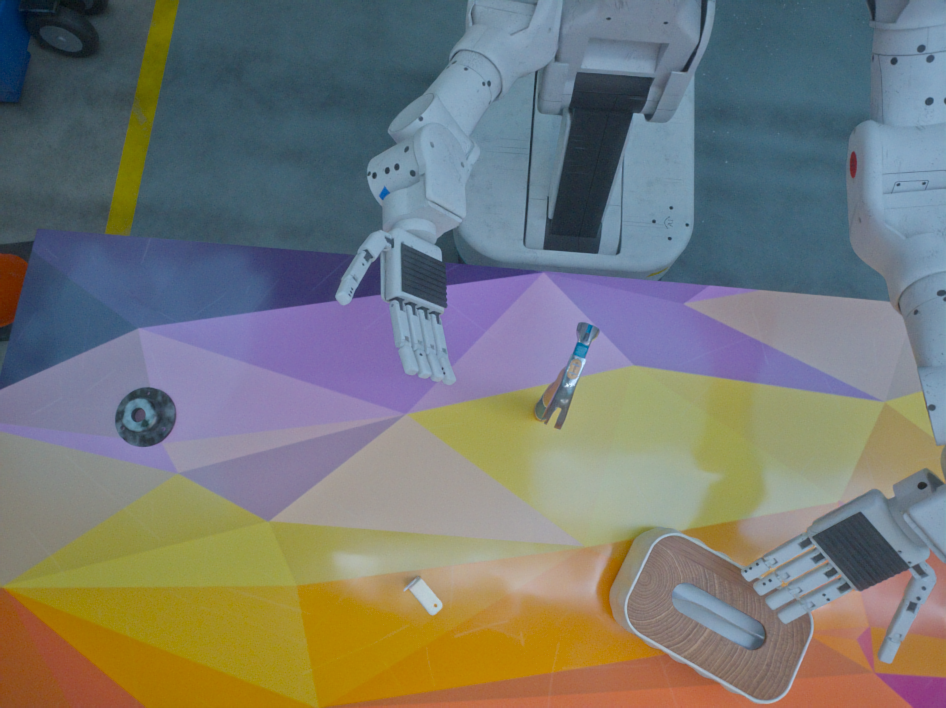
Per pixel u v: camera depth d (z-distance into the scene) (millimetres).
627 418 933
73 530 903
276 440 929
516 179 1404
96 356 958
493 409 937
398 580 886
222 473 919
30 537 901
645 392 941
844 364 948
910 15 649
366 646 868
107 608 880
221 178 1823
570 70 983
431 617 876
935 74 672
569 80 1012
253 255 991
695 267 1756
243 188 1816
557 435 928
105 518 906
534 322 965
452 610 877
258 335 963
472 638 869
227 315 970
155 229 1790
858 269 1753
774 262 1758
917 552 648
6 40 1737
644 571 800
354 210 1799
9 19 1741
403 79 1888
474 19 906
